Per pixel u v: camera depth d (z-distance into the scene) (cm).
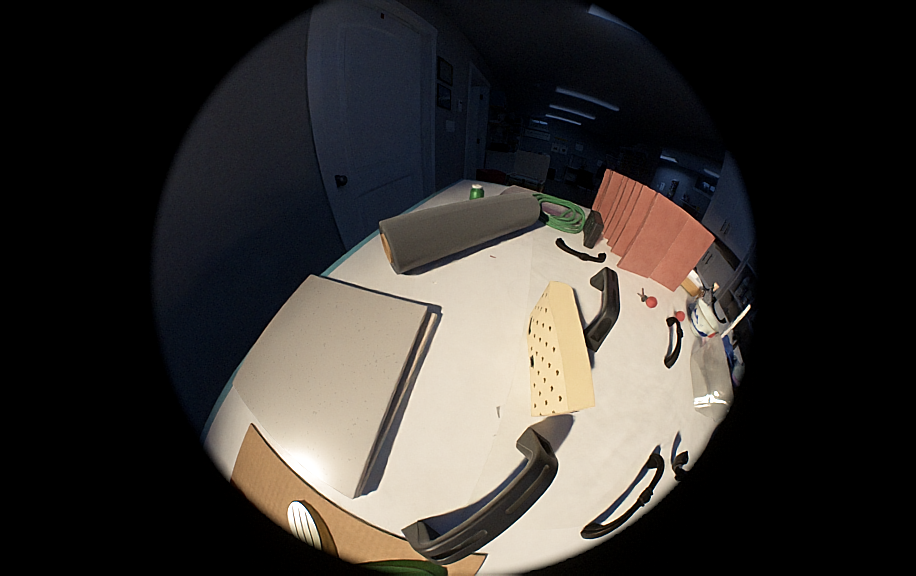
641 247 22.6
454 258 27.5
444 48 69.2
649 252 22.3
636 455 5.5
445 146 142.8
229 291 29.8
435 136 121.7
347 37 23.5
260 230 38.5
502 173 219.7
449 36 62.4
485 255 28.3
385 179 102.5
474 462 9.0
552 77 134.9
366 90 55.5
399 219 20.6
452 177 181.8
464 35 72.6
